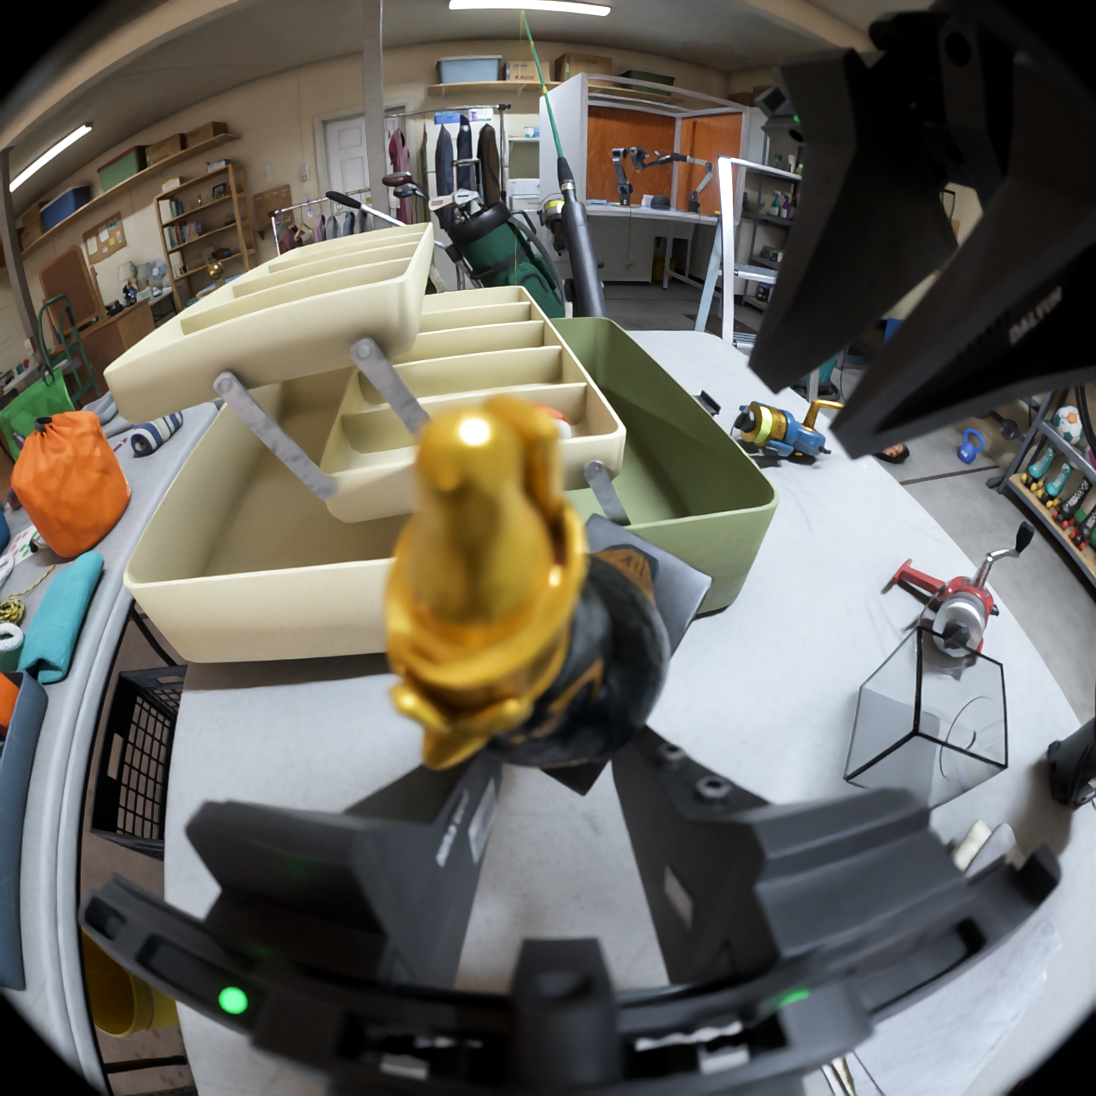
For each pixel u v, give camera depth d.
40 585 0.306
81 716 0.230
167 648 1.067
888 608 0.313
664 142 2.874
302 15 1.121
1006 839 0.136
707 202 2.901
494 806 0.097
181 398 0.139
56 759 0.181
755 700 0.264
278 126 2.428
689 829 0.060
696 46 2.236
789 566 0.347
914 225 0.062
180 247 2.848
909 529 0.384
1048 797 0.163
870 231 0.062
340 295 0.134
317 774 0.224
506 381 0.310
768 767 0.231
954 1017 0.072
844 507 0.405
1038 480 1.632
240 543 0.317
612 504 0.224
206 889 0.157
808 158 0.061
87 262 2.348
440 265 3.467
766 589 0.330
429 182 2.892
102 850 0.572
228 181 2.627
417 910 0.052
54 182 1.340
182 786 0.201
